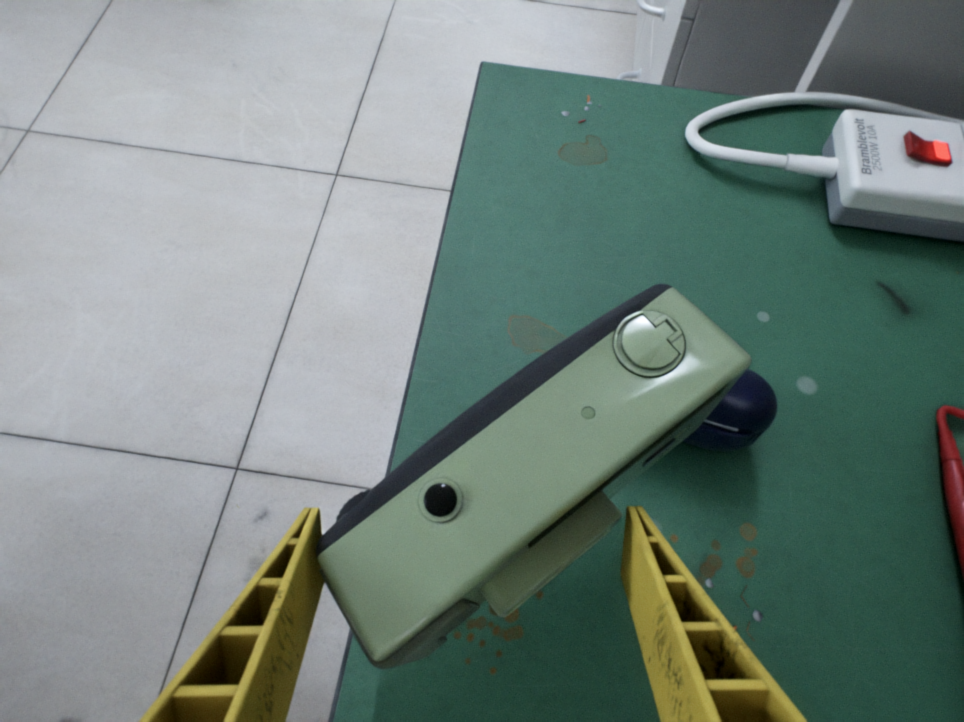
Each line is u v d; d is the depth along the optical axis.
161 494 1.062
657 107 0.406
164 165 1.372
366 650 0.168
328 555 0.170
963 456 0.309
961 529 0.285
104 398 1.132
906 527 0.293
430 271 1.280
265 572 0.157
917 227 0.360
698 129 0.393
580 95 0.408
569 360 0.183
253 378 1.161
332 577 0.168
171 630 0.972
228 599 0.994
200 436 1.109
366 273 1.272
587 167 0.381
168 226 1.302
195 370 1.163
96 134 1.402
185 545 1.027
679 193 0.375
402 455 0.298
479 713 0.253
